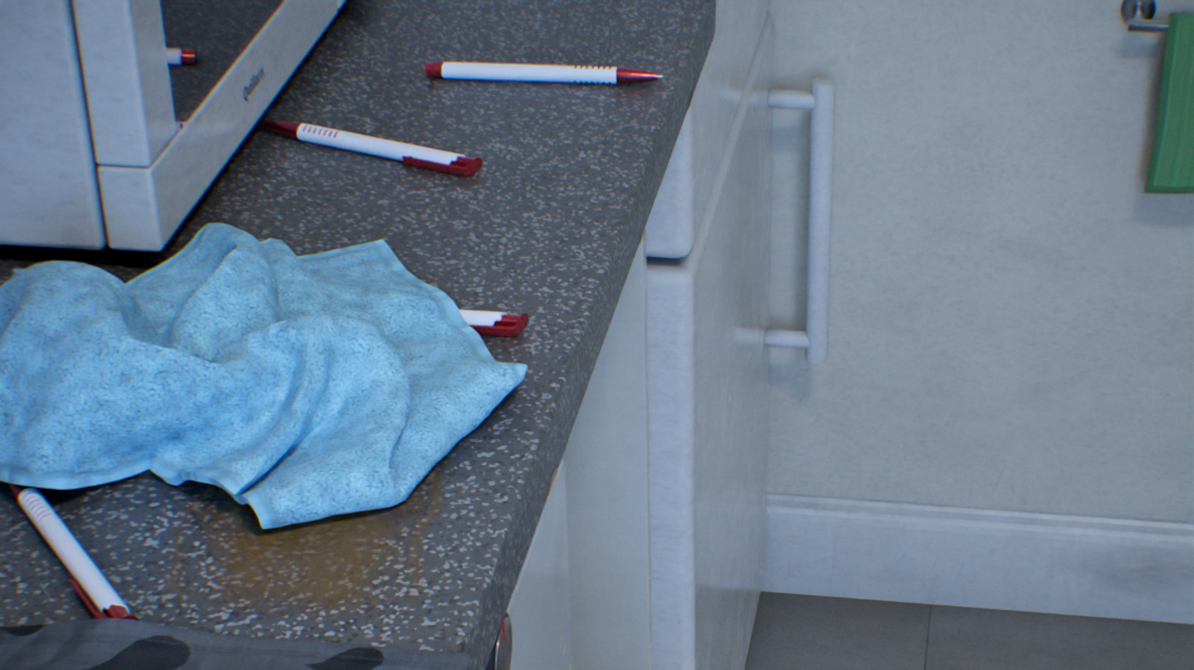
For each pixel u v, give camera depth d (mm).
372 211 1301
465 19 1546
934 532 2505
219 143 1304
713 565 2025
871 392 2443
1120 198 2291
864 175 2316
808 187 2332
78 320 1052
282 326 1068
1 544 1022
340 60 1487
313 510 1023
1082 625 2519
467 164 1335
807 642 2495
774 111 2294
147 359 1034
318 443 1064
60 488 1037
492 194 1319
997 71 2241
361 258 1243
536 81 1457
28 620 974
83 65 1177
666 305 1761
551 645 1445
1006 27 2217
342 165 1353
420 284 1205
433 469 1072
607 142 1378
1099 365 2390
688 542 1874
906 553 2524
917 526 2505
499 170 1346
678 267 1755
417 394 1097
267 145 1377
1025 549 2500
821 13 2235
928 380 2426
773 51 2262
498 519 1036
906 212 2331
